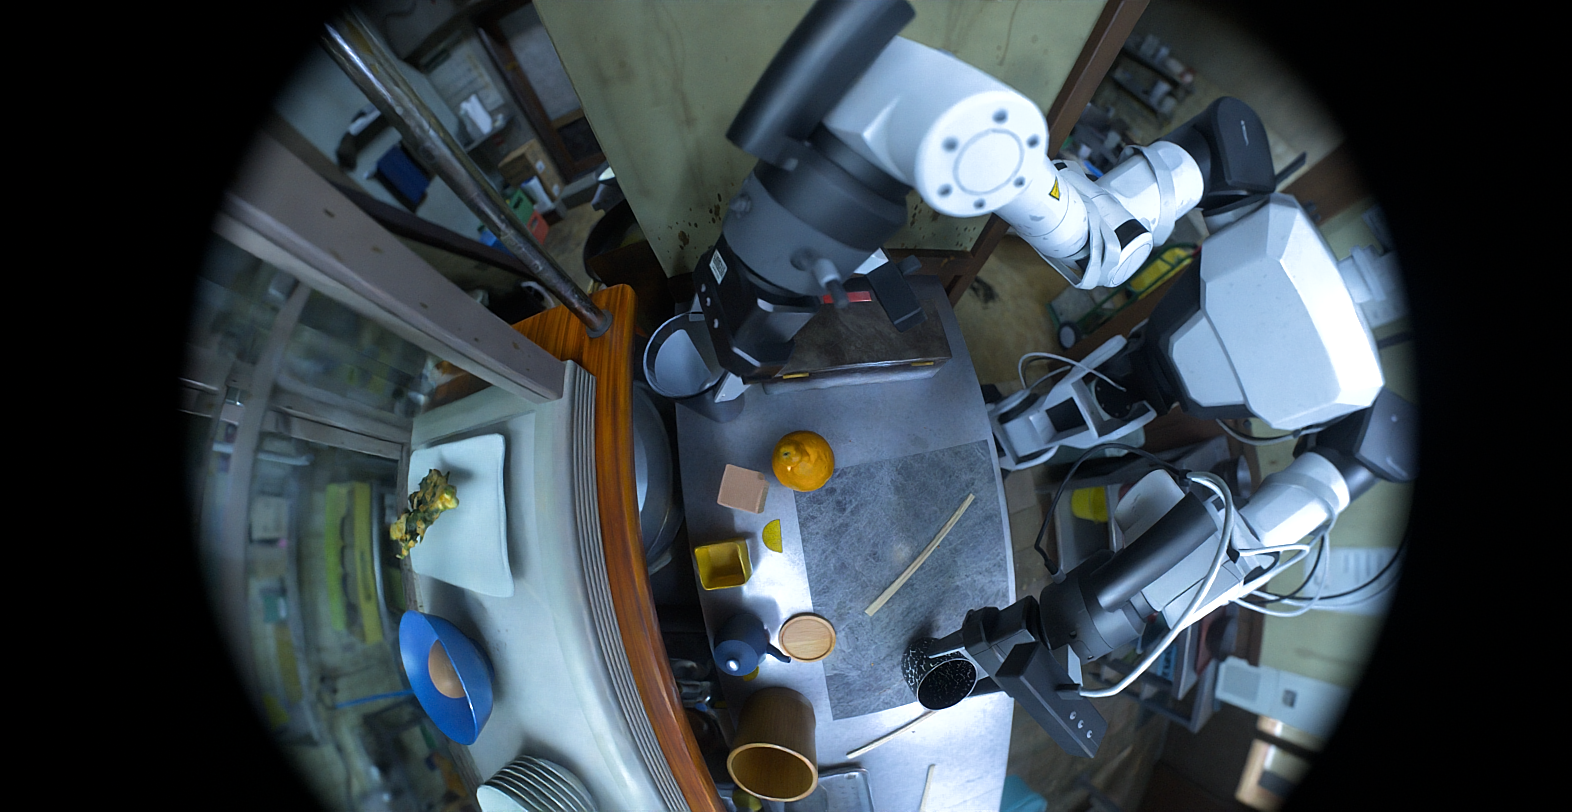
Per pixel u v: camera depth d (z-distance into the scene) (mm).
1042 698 105
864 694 318
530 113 1008
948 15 92
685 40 111
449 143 51
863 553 369
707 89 161
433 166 52
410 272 58
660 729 162
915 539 372
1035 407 642
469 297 98
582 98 129
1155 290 658
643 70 126
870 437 406
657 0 72
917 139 76
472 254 872
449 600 148
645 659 181
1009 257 1675
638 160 214
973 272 451
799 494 388
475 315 104
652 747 146
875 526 377
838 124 97
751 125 93
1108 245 156
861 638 341
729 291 201
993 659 200
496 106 802
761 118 90
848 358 357
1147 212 143
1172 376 257
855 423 411
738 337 205
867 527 377
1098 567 156
